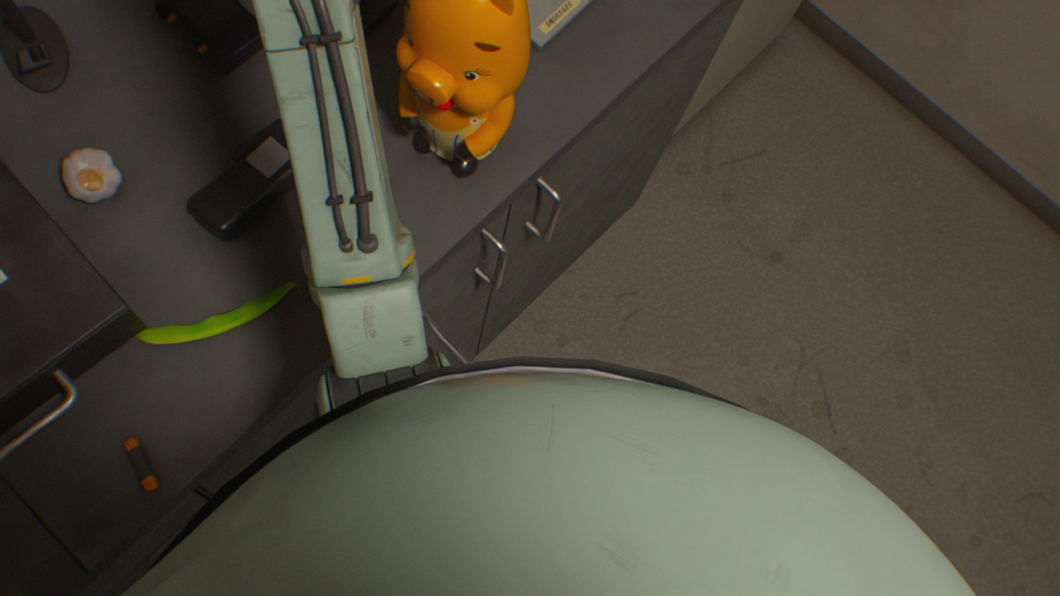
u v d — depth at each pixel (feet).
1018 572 5.585
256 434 3.039
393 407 0.399
